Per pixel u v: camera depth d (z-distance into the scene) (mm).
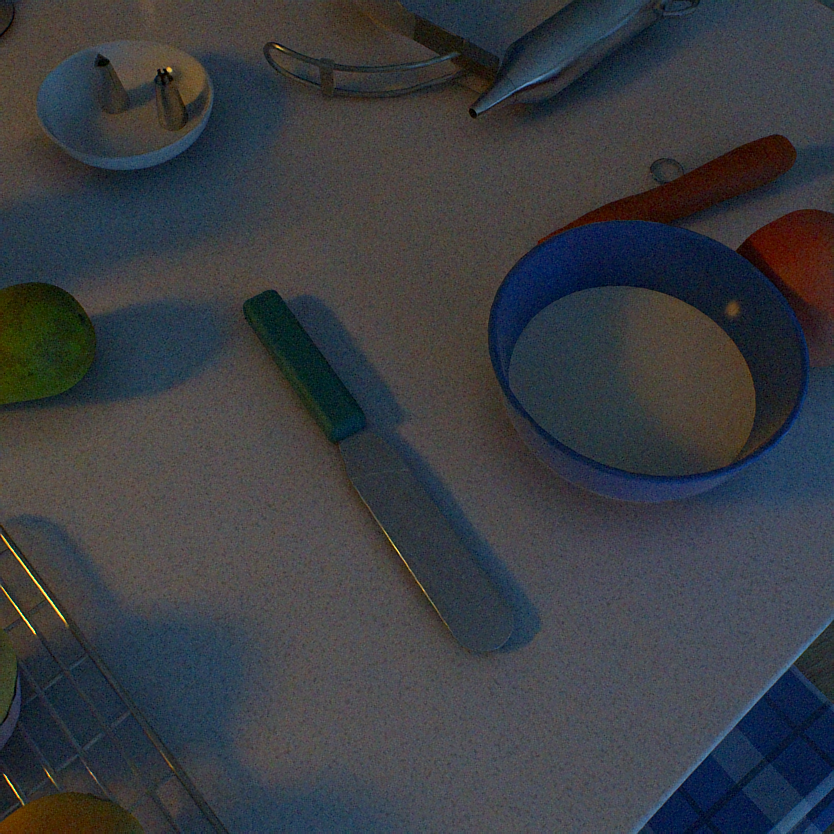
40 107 594
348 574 468
